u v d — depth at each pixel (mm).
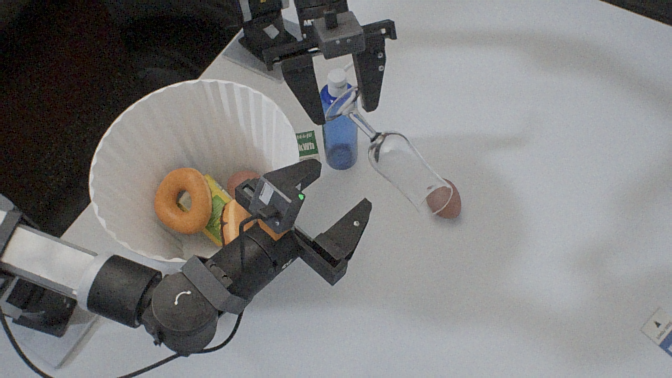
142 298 517
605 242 952
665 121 1060
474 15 1202
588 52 1144
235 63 1165
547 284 922
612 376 851
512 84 1113
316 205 1005
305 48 636
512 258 945
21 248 526
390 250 960
